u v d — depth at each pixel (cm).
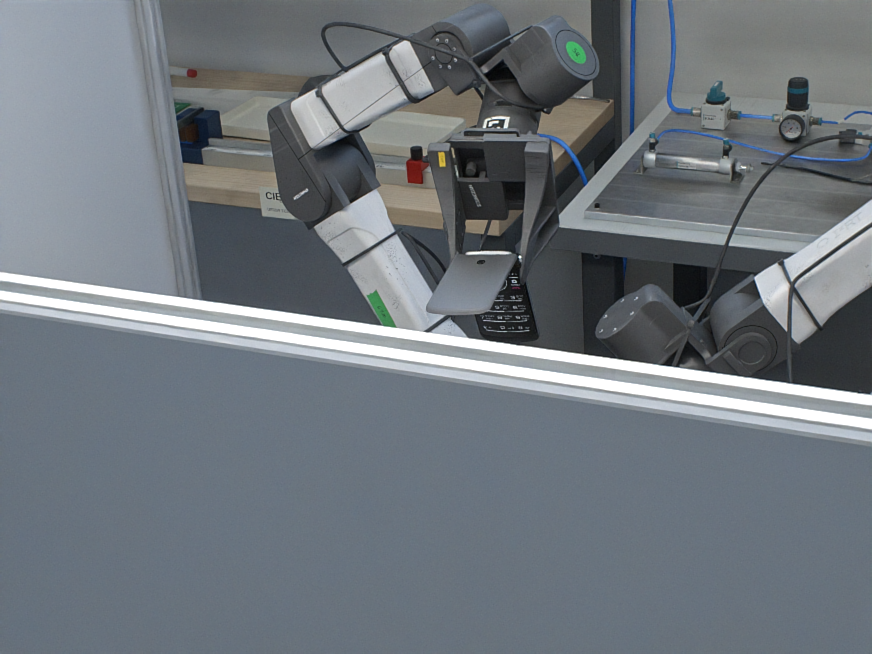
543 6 281.5
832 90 267.0
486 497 47.0
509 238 236.6
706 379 44.7
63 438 53.3
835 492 42.2
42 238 163.2
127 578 55.1
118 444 52.3
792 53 267.0
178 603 54.6
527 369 45.9
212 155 257.6
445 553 48.6
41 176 161.8
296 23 303.5
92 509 54.2
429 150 141.2
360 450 48.2
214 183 251.5
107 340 50.4
